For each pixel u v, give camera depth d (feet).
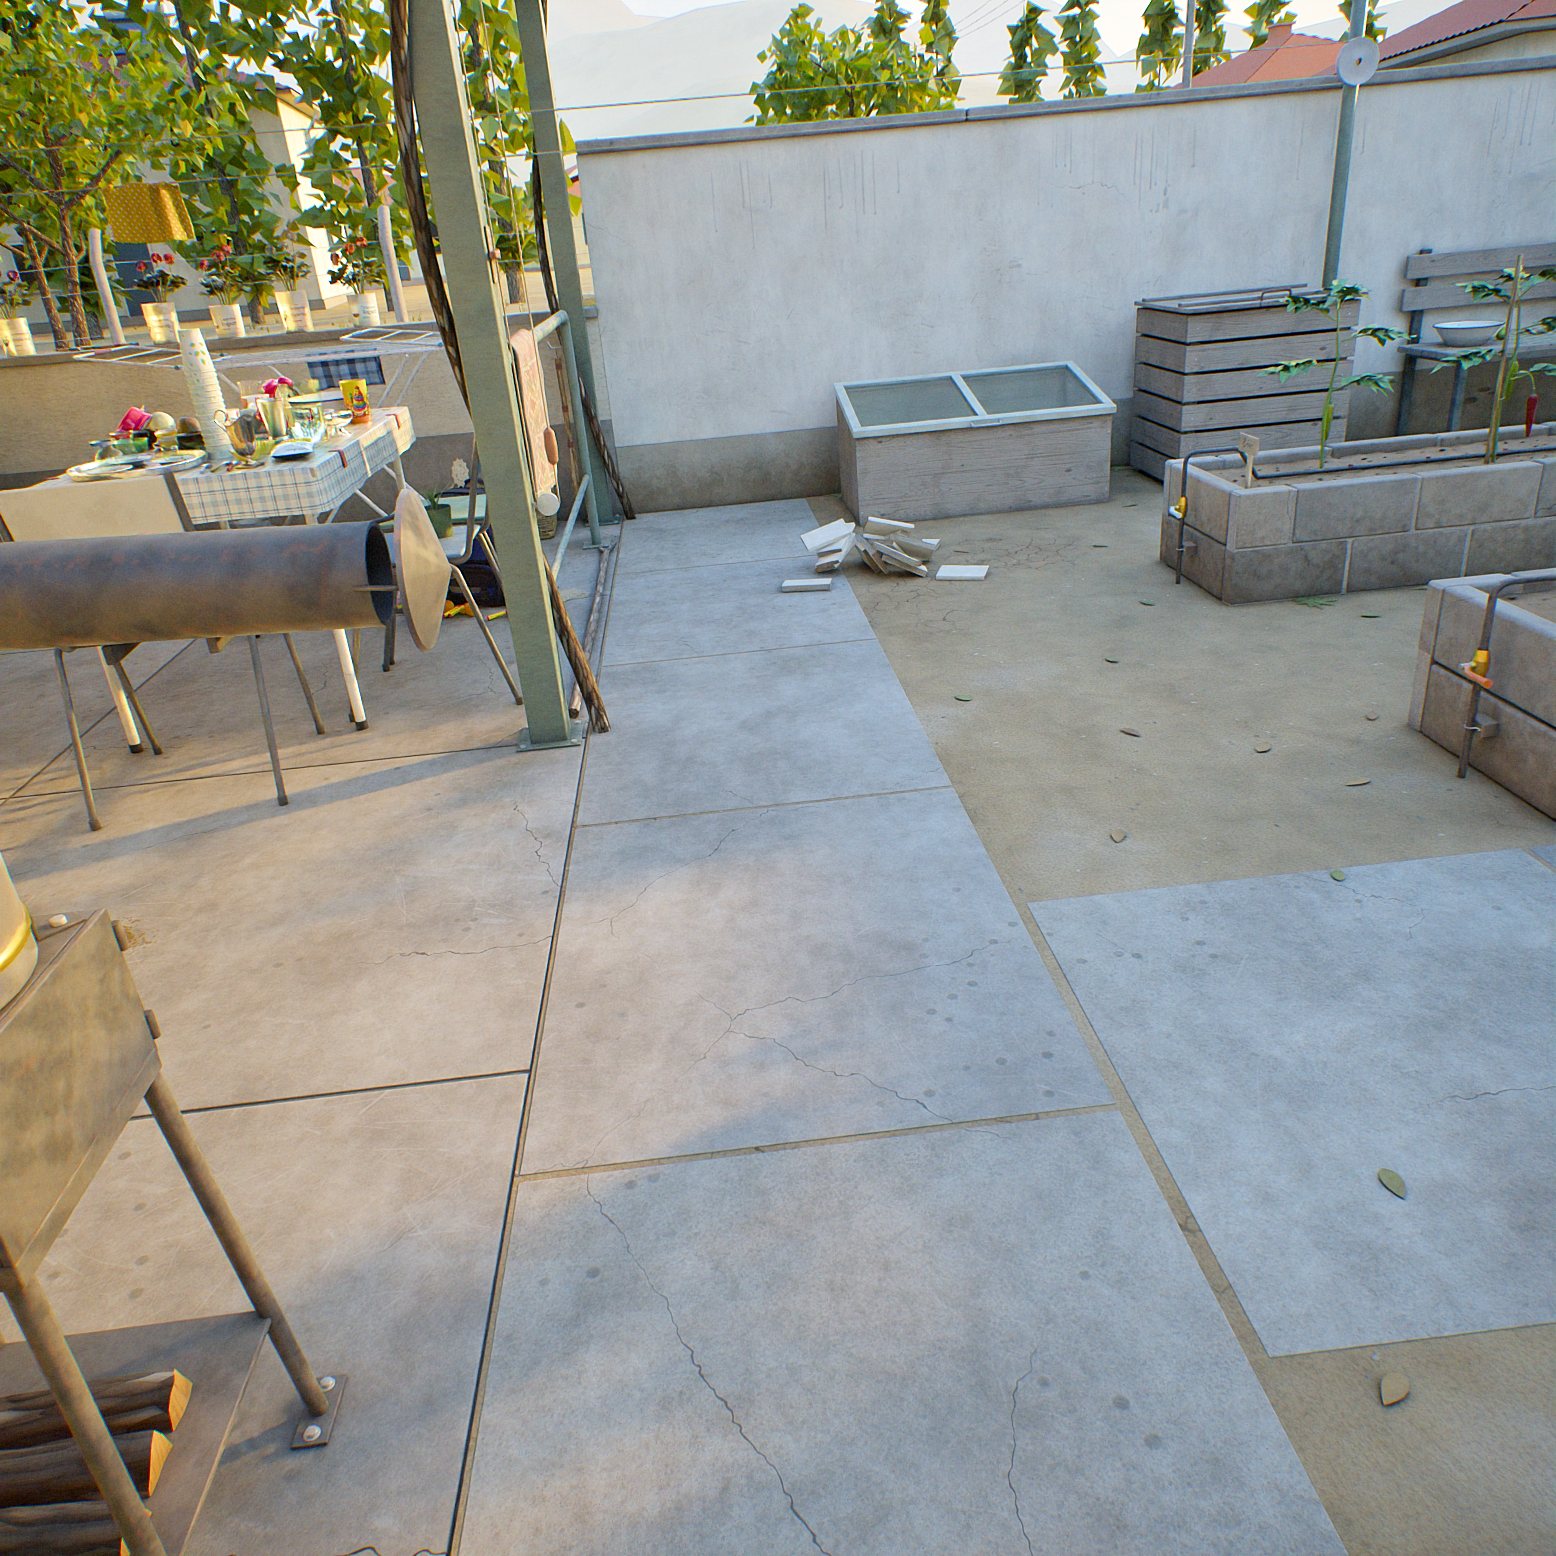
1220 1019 6.302
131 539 2.691
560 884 8.216
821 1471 4.207
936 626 12.663
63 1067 3.267
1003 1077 6.016
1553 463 12.134
